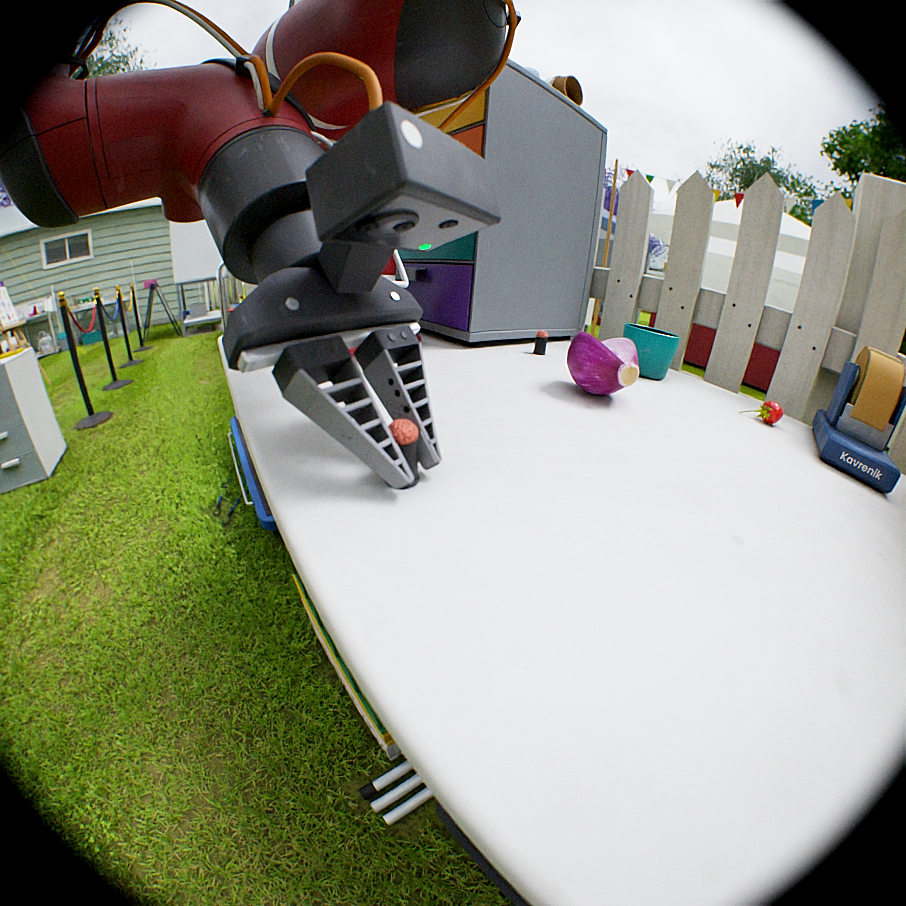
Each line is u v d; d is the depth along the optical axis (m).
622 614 0.108
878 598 0.093
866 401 0.210
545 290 0.491
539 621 0.106
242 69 0.113
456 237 0.140
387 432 0.152
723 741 0.063
